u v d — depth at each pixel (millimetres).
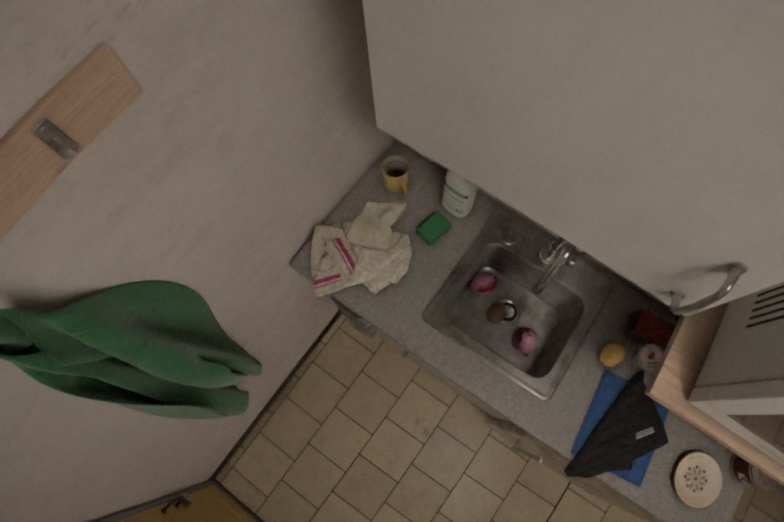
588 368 1110
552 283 1225
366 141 1216
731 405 559
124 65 479
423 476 1822
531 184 586
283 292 1329
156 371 709
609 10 314
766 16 240
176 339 813
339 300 1186
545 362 1195
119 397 692
